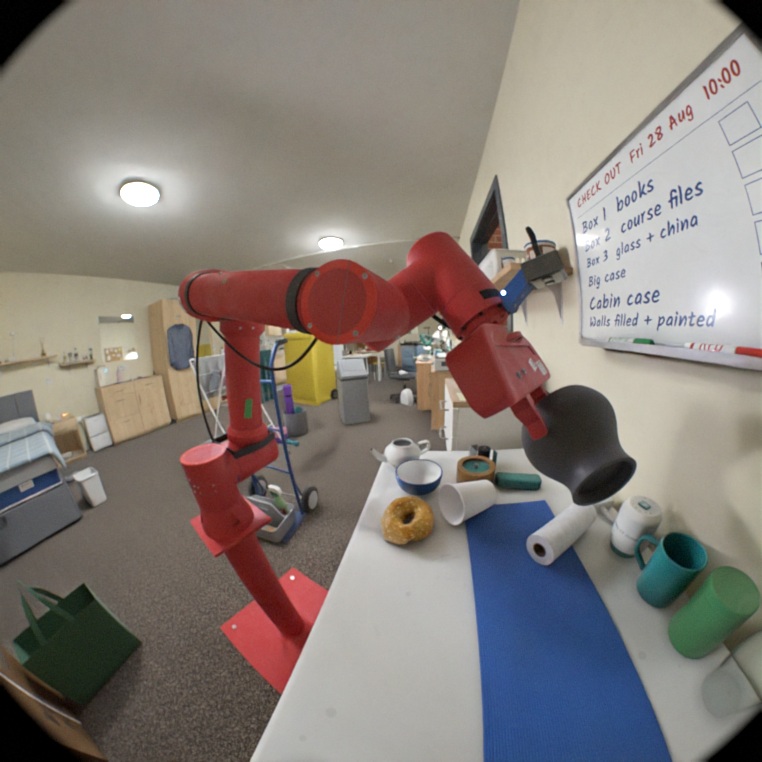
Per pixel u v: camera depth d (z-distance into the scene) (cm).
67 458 114.0
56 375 118.2
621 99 14.7
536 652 13.5
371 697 11.2
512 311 24.1
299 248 278.0
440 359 245.9
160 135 52.6
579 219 44.5
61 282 111.6
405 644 18.2
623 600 15.2
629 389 36.5
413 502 43.1
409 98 71.3
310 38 32.4
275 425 293.6
